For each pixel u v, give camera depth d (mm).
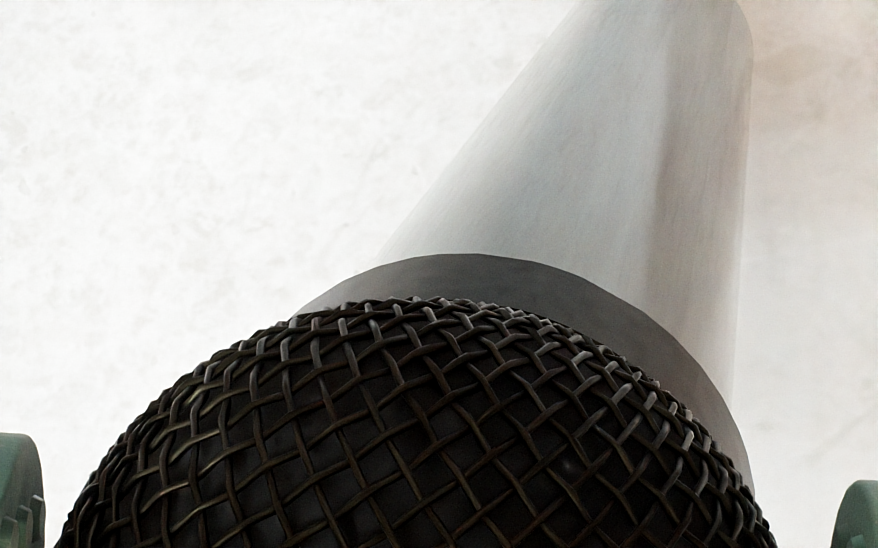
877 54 270
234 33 295
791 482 250
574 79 205
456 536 117
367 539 117
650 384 134
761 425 254
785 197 265
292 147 285
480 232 164
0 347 284
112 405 276
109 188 289
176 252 283
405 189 278
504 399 125
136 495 126
